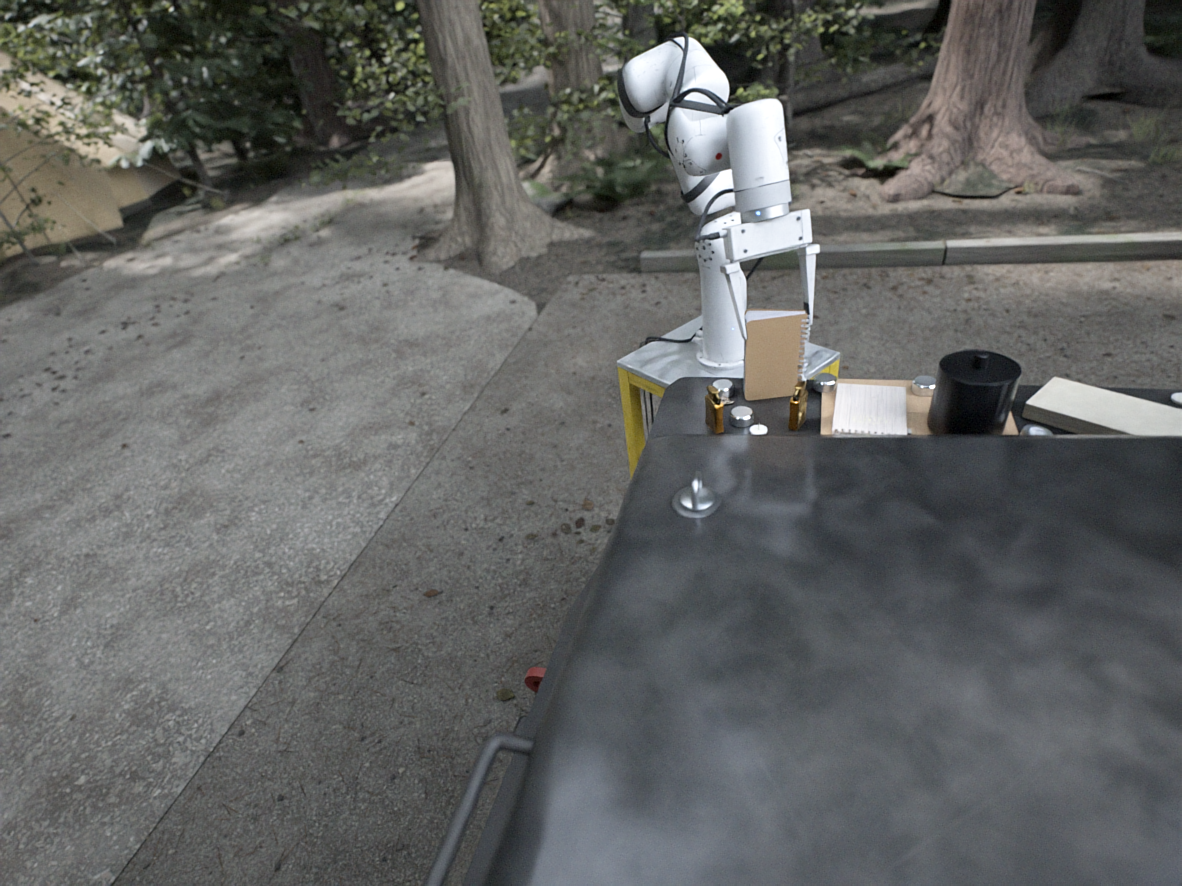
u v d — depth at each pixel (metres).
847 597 0.631
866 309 3.452
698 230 0.922
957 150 4.600
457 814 0.561
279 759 1.835
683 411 1.044
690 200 1.293
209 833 1.698
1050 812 0.445
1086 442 0.749
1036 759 0.473
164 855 1.669
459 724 1.845
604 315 3.858
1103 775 0.455
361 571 2.405
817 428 0.959
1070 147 4.773
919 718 0.518
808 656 0.589
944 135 4.583
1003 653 0.545
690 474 0.846
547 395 3.219
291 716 1.947
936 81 4.640
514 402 3.211
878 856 0.450
